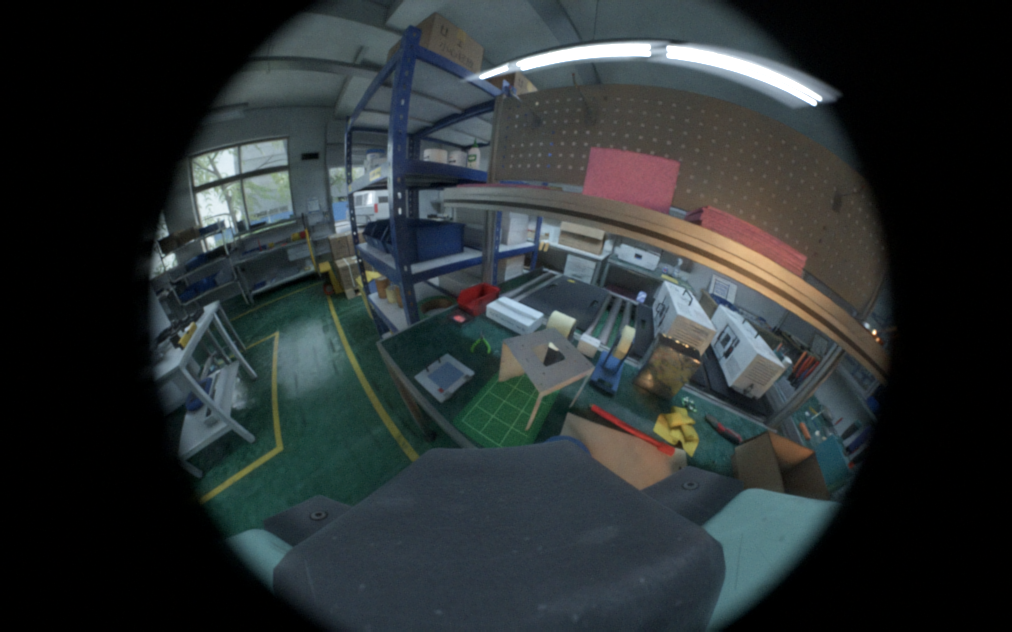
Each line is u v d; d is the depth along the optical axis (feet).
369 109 1.584
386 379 3.895
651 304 7.840
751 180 0.688
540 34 2.669
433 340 1.901
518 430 1.211
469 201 1.578
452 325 2.169
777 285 0.531
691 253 0.819
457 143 3.970
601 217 1.048
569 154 1.476
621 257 7.285
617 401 1.497
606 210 1.017
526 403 1.417
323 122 4.799
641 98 0.885
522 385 1.567
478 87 1.465
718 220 0.680
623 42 1.523
